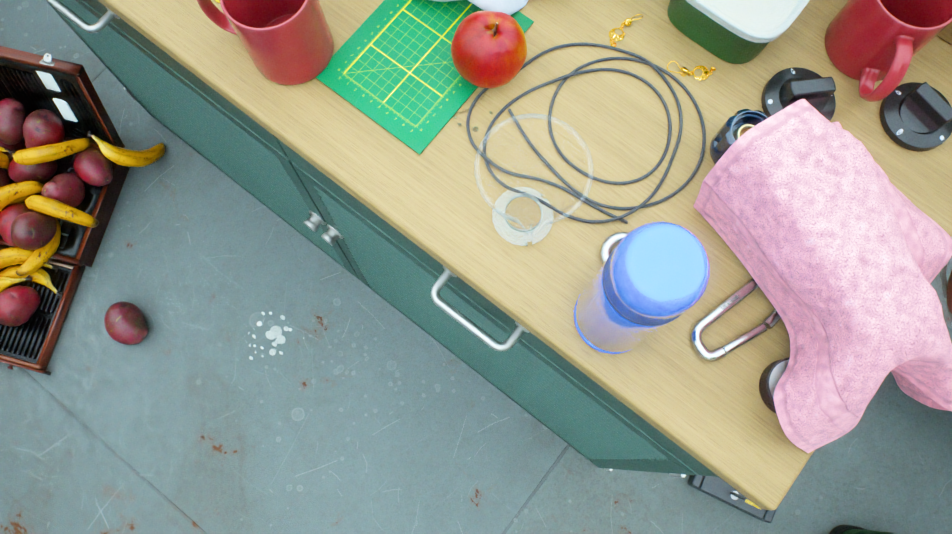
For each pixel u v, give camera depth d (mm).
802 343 638
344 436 1480
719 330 685
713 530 1441
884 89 682
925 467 1470
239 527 1438
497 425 1487
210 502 1449
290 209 1317
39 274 1497
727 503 1438
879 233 577
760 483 653
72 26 1254
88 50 1680
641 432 847
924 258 651
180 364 1512
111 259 1564
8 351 1489
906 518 1447
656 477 1464
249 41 669
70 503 1446
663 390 672
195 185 1604
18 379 1503
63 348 1519
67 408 1490
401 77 740
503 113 735
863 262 569
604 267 545
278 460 1468
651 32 757
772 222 606
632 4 765
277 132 732
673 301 490
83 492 1451
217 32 755
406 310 1409
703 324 676
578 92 741
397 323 1535
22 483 1455
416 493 1455
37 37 1687
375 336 1528
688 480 1456
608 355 679
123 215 1587
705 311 689
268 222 1585
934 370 587
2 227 1457
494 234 705
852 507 1452
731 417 666
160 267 1560
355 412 1491
